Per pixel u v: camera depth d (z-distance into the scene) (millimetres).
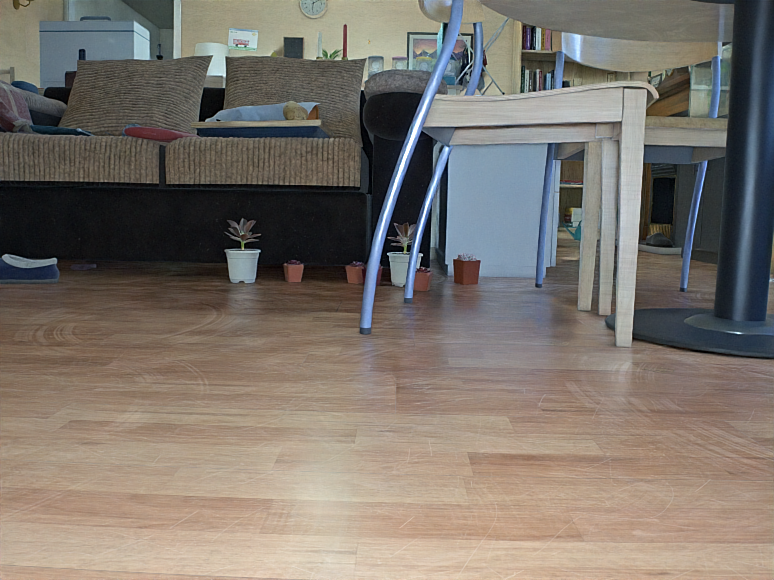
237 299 1786
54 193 2257
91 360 1078
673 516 572
